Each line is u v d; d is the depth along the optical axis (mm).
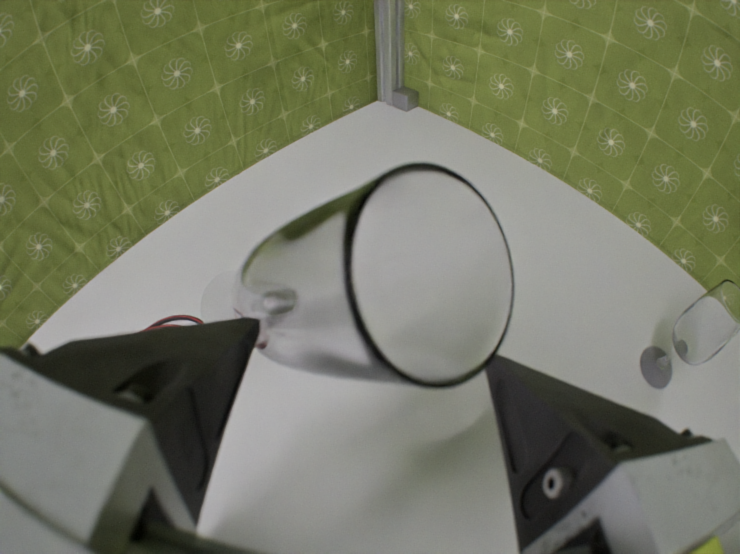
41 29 192
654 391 315
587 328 372
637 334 360
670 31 233
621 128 383
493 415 325
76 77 272
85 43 252
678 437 52
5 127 225
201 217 506
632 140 379
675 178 353
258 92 490
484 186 515
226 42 396
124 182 414
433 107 637
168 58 352
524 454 75
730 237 312
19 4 142
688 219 365
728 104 224
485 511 271
